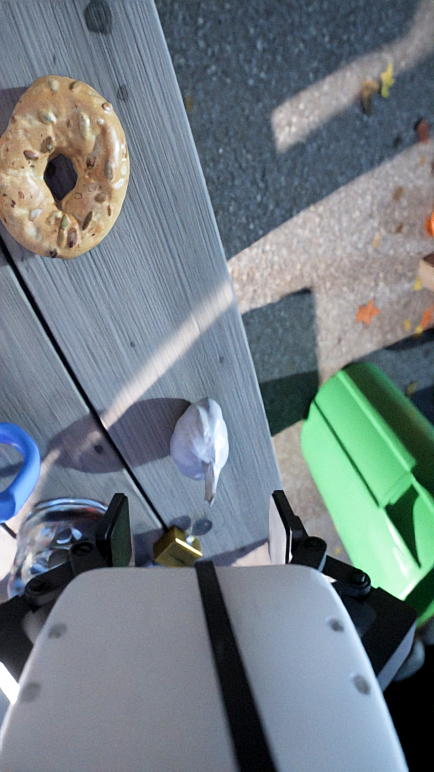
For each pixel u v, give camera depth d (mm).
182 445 270
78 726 56
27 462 212
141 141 196
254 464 362
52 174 188
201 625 84
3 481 279
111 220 194
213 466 271
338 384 1407
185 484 346
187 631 82
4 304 214
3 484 281
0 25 141
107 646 76
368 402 1259
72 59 163
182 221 227
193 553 376
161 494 343
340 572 126
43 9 145
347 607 120
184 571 110
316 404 1455
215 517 385
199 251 241
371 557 1031
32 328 228
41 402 257
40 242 181
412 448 1077
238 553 435
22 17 143
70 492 308
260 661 73
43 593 112
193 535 373
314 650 76
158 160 204
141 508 344
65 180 193
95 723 57
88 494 315
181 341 270
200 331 271
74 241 186
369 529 1057
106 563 136
